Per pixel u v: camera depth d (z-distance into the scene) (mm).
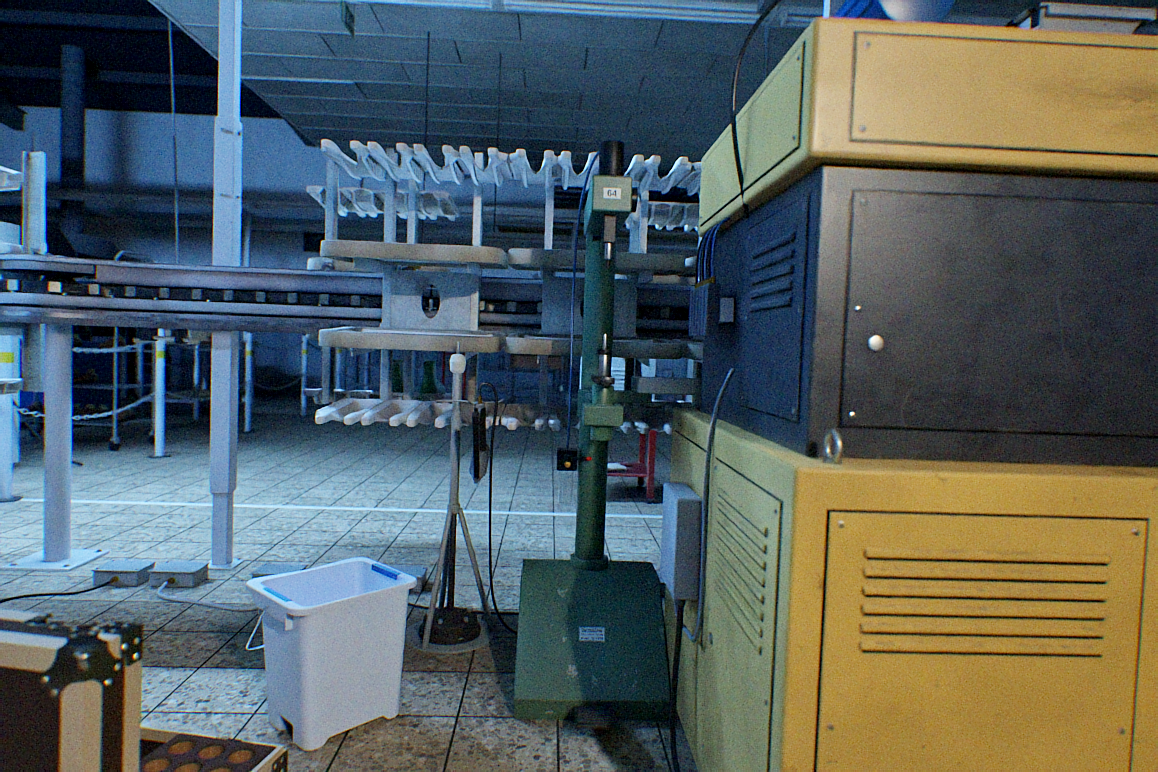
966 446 1106
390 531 3570
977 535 1007
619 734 1765
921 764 1018
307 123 9224
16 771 935
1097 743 1028
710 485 1504
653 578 2092
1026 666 1018
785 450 1168
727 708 1296
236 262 2902
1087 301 1101
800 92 1082
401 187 11538
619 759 1657
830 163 1083
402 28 6322
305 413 8660
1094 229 1096
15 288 2648
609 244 1838
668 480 5264
